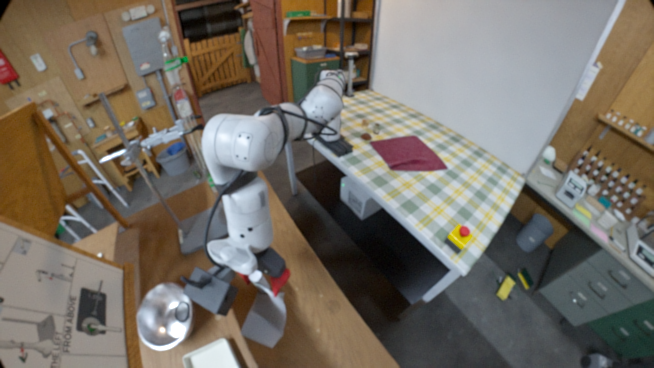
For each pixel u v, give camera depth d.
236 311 0.438
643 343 0.503
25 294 0.106
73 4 0.782
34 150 0.256
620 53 0.568
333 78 0.652
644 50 0.457
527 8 0.560
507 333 0.995
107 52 1.184
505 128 0.947
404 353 1.012
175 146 2.101
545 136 0.763
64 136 1.266
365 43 2.545
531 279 1.204
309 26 2.230
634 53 0.505
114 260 0.485
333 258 1.491
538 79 0.683
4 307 0.082
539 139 0.798
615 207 0.771
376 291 1.311
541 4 0.504
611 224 0.648
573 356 0.759
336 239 1.605
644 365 0.371
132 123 1.617
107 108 0.266
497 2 0.651
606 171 0.838
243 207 0.279
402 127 1.239
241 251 0.297
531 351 0.869
